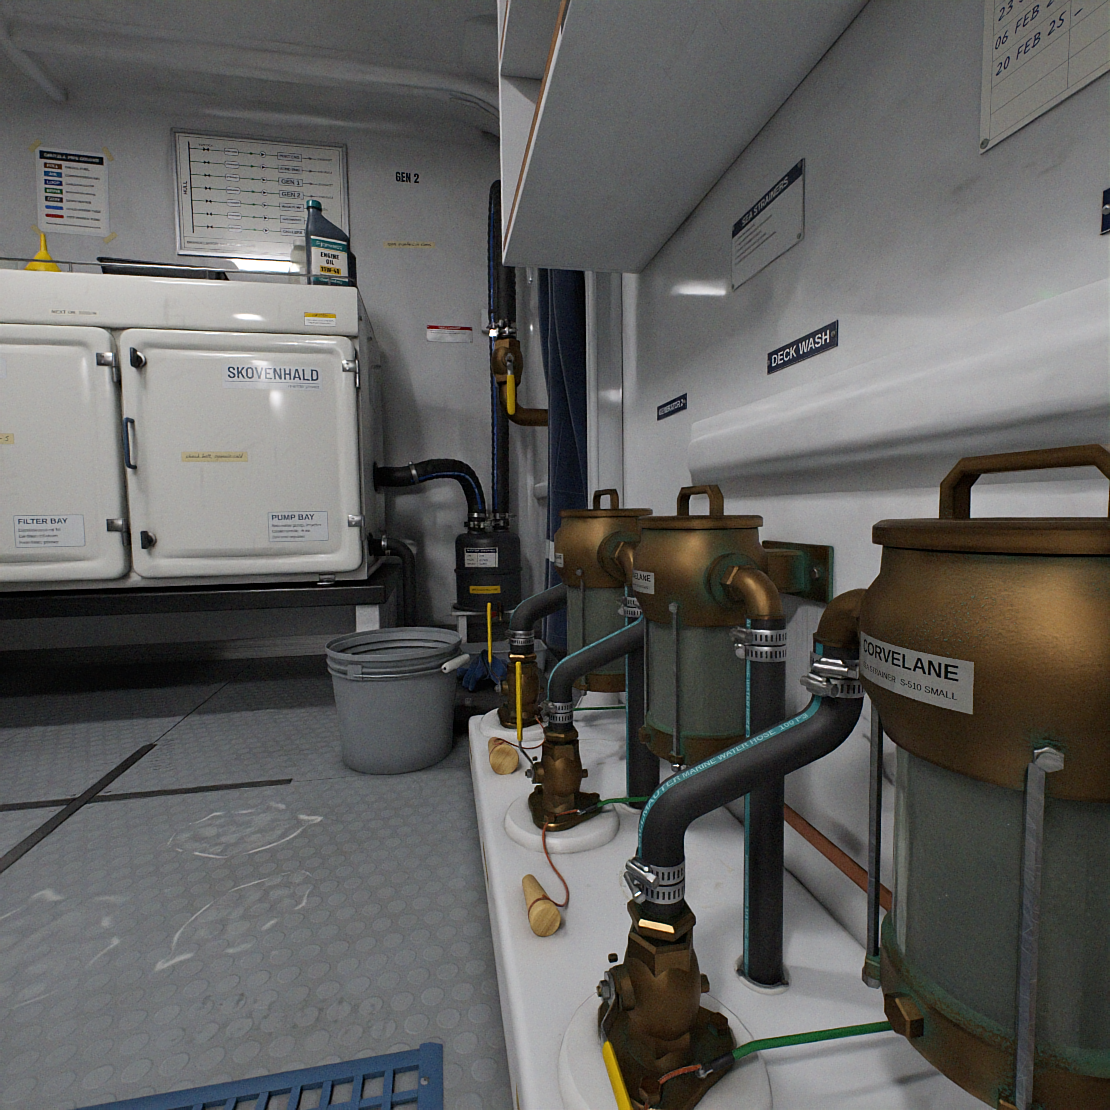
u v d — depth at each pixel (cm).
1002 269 42.8
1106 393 32.8
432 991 65.9
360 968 69.4
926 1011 28.5
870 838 33.5
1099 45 36.0
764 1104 41.5
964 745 25.8
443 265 225.4
